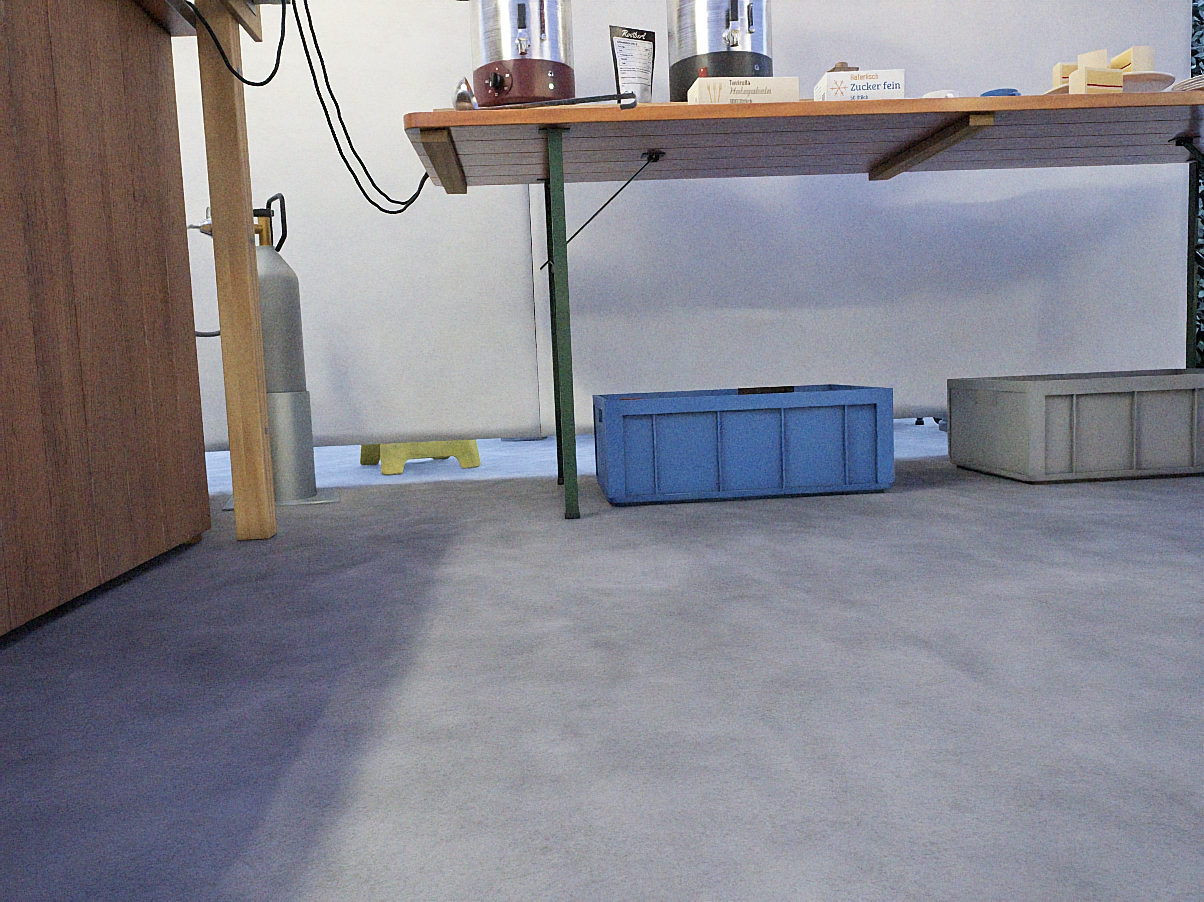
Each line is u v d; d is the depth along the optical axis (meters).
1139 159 2.401
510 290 2.627
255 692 0.929
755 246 2.658
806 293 2.681
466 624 1.141
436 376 2.635
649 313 2.658
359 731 0.817
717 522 1.764
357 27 2.538
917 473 2.326
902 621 1.074
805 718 0.802
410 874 0.582
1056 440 2.047
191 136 2.536
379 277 2.601
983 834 0.600
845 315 2.694
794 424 2.007
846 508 1.857
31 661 1.066
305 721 0.845
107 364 1.408
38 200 1.232
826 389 2.390
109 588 1.425
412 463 3.110
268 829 0.648
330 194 2.573
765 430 2.004
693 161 2.188
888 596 1.185
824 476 2.021
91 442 1.345
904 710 0.811
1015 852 0.577
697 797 0.667
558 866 0.584
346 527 1.889
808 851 0.589
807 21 2.613
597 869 0.578
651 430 1.988
